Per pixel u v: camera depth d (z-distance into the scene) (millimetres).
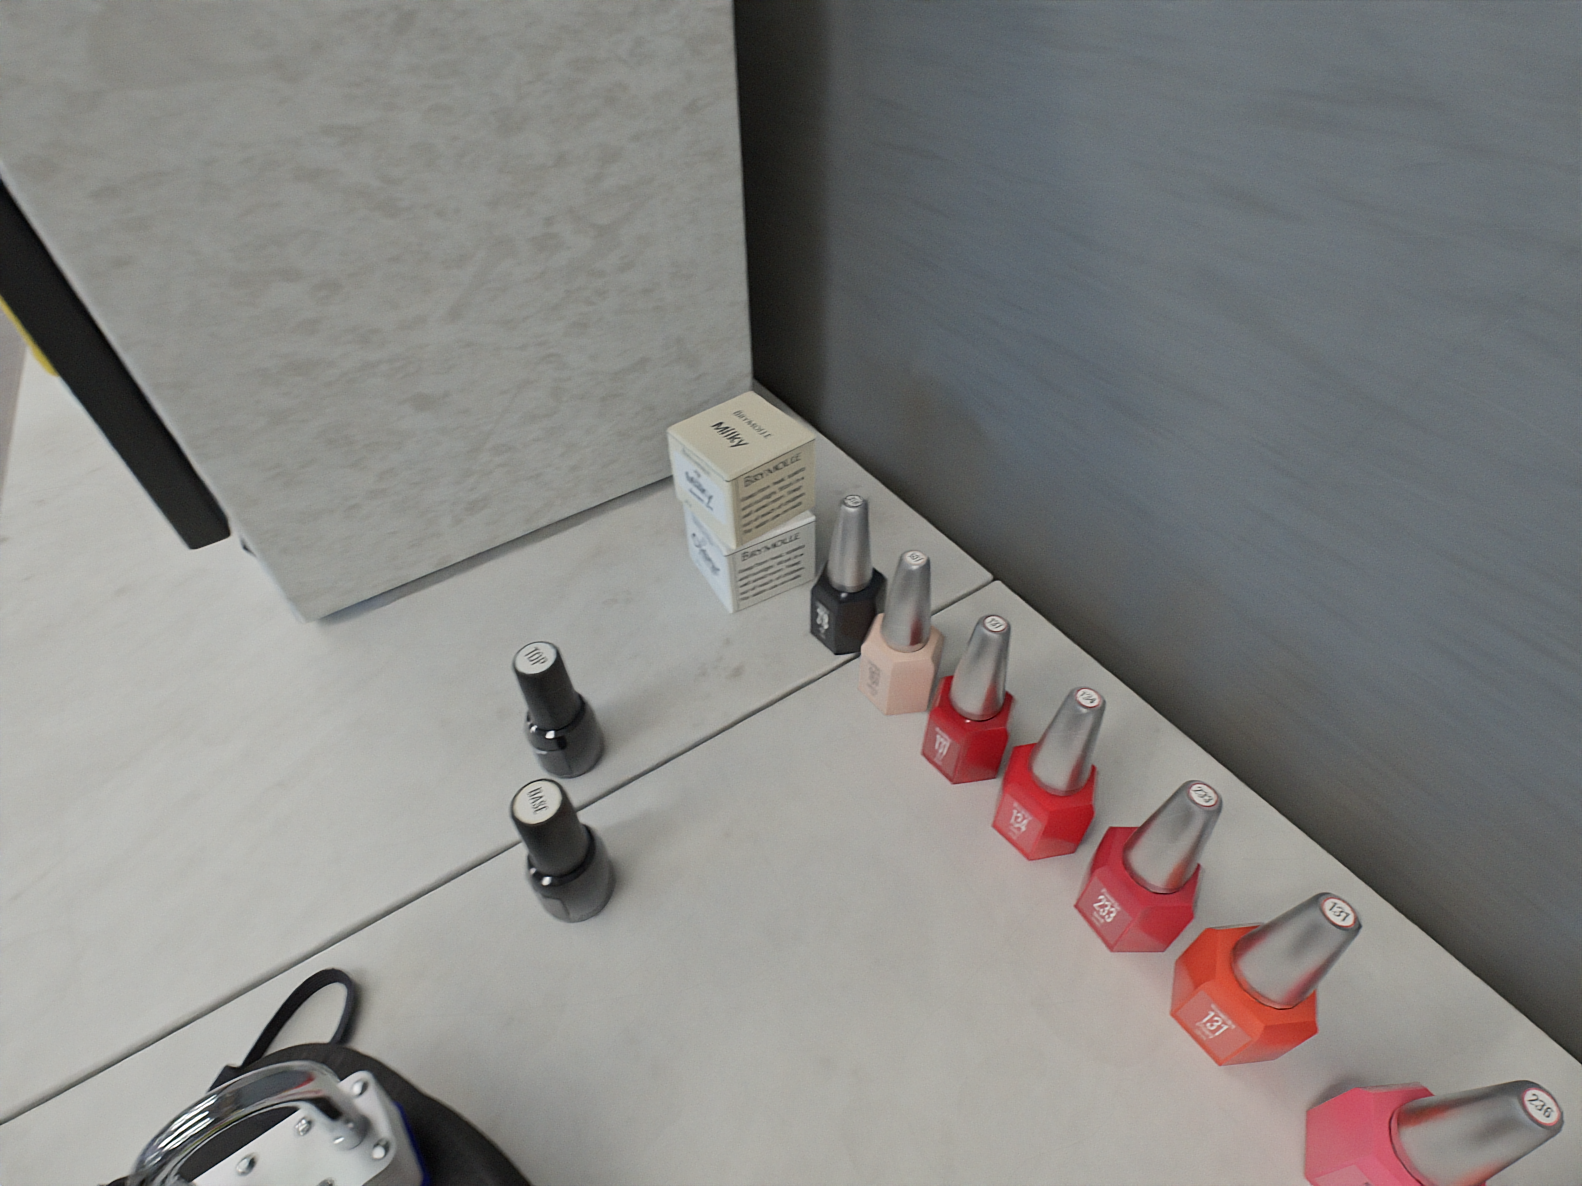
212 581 409
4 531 446
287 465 324
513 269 328
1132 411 297
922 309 377
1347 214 211
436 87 276
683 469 354
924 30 308
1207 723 325
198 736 338
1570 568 199
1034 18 266
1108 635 356
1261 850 285
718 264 381
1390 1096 200
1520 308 187
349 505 349
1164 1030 244
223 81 244
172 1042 252
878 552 407
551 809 240
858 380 449
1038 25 266
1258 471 262
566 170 317
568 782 316
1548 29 164
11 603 403
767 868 288
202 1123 132
